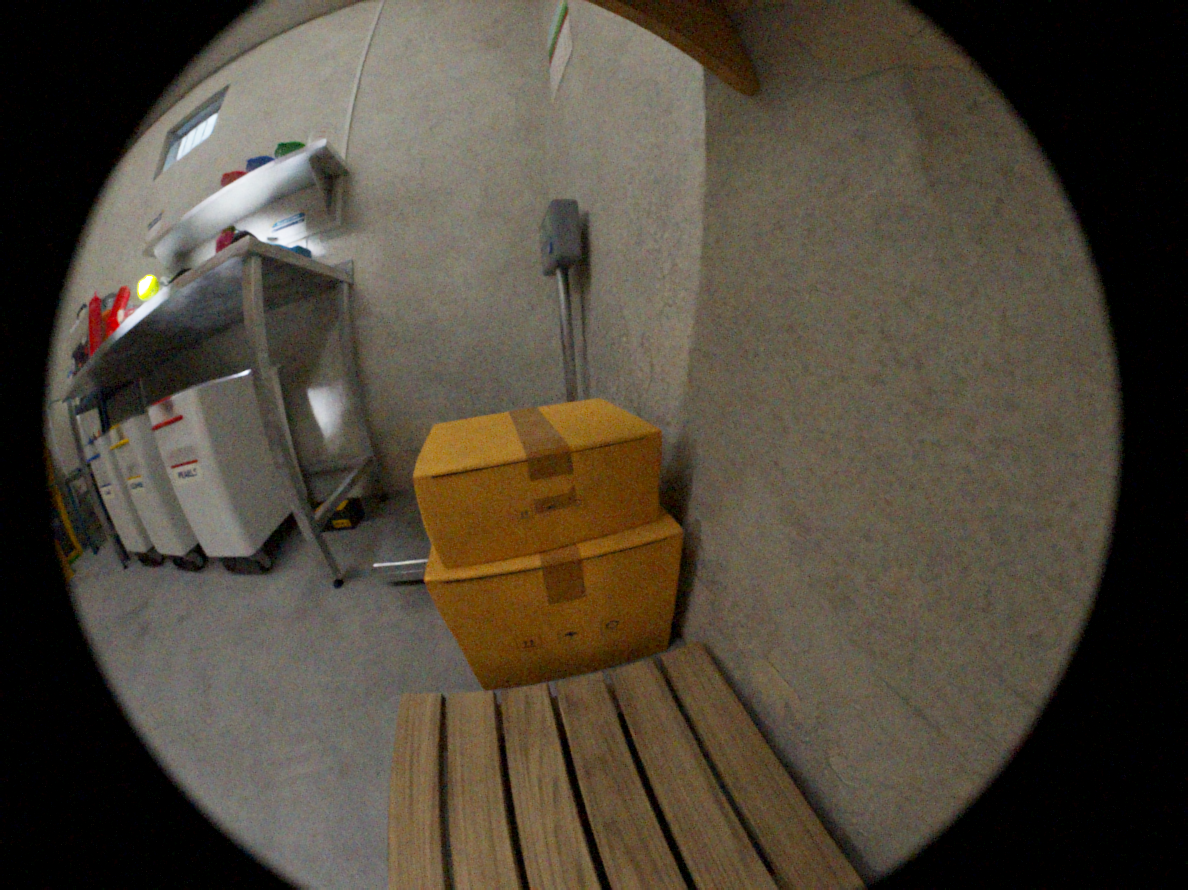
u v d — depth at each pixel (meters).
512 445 0.359
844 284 0.161
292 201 0.685
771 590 0.277
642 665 0.374
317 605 0.540
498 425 0.444
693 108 0.228
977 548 0.079
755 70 0.133
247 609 0.452
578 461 0.348
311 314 0.864
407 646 0.483
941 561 0.104
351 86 0.558
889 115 0.066
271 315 0.802
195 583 0.447
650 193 0.375
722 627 0.370
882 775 0.077
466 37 0.603
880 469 0.158
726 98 0.181
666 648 0.473
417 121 0.736
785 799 0.138
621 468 0.367
